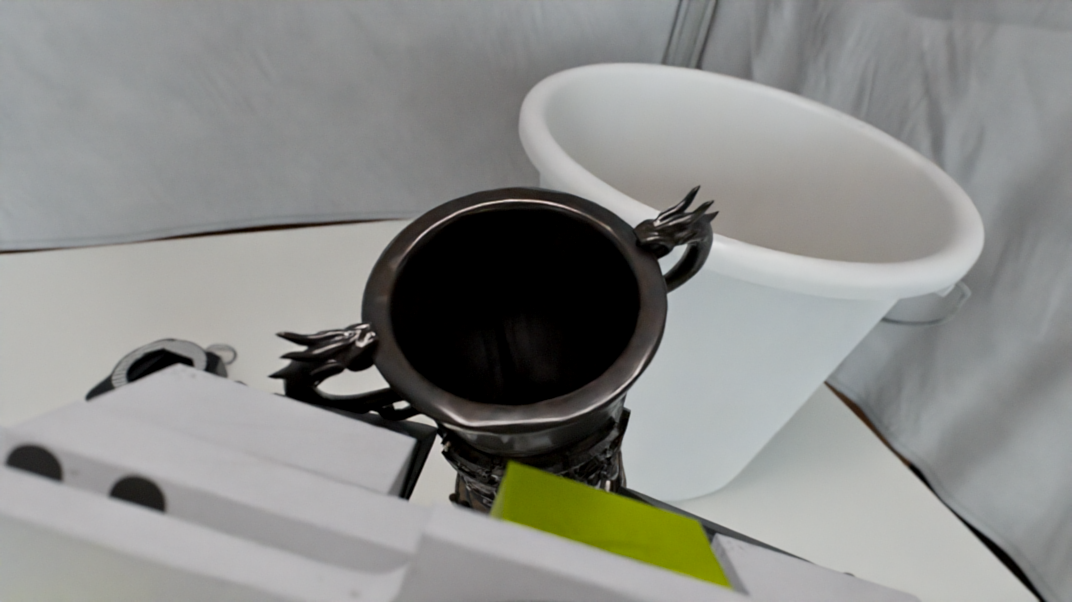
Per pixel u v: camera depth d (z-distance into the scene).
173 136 0.554
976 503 0.482
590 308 0.152
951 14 0.440
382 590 0.057
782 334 0.296
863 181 0.421
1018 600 0.441
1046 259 0.409
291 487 0.068
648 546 0.065
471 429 0.097
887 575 0.440
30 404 0.433
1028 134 0.410
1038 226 0.412
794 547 0.446
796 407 0.384
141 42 0.493
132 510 0.057
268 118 0.583
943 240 0.319
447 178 0.705
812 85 0.562
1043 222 0.408
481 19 0.596
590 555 0.059
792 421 0.553
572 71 0.405
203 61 0.525
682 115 0.476
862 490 0.501
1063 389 0.410
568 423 0.098
